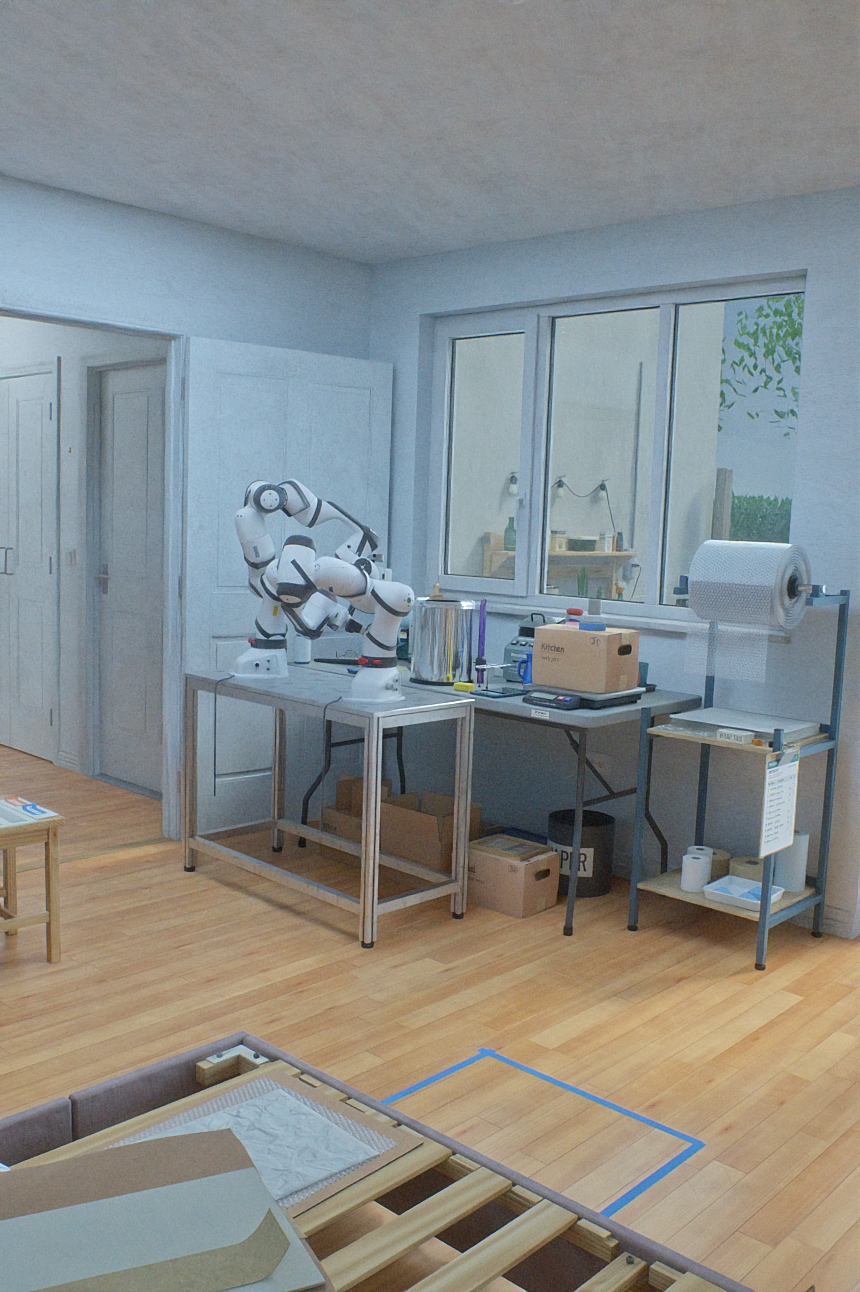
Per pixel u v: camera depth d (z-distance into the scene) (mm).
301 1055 2892
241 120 3282
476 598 5021
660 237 4174
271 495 4033
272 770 4603
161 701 5435
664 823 4335
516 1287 2023
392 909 3689
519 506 4786
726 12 2452
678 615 4343
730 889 3798
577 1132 2566
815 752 3661
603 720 3679
